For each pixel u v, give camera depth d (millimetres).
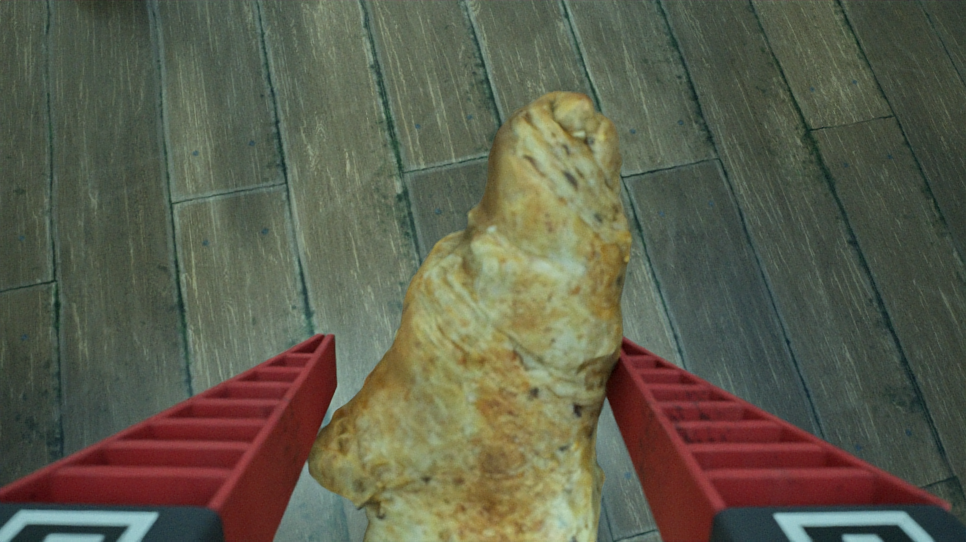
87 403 316
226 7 395
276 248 349
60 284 333
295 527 306
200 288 339
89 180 353
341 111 378
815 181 389
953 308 369
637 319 352
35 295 331
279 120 373
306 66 386
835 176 391
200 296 337
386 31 398
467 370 124
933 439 344
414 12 404
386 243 355
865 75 417
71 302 331
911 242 381
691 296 359
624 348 149
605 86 398
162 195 353
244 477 91
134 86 373
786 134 398
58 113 364
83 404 316
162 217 349
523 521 129
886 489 91
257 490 96
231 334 332
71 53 377
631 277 360
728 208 378
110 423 314
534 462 127
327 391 143
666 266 363
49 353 322
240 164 363
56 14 384
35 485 87
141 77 375
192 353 328
